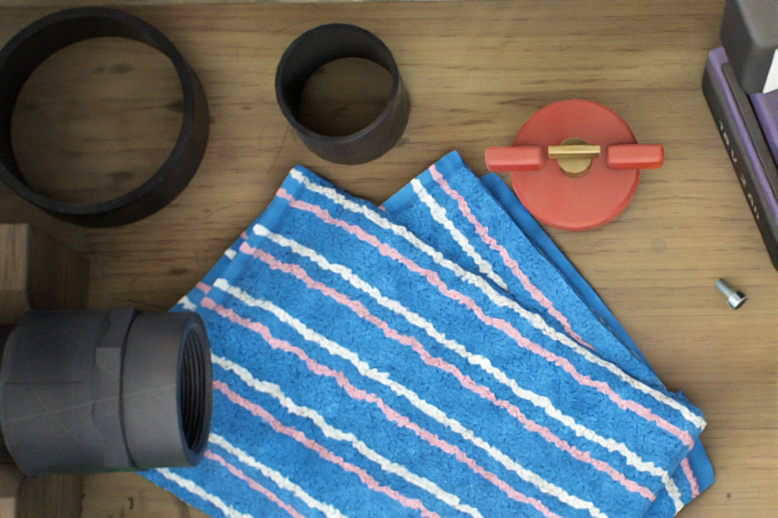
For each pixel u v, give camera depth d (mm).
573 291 911
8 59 917
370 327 894
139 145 942
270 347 890
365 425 879
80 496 906
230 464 888
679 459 884
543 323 904
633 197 937
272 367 888
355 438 877
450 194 923
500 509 865
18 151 942
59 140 943
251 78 949
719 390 919
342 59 951
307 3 957
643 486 875
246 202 937
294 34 953
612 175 903
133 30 930
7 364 787
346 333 892
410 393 886
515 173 904
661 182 939
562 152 878
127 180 939
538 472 878
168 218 935
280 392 886
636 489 874
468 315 904
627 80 949
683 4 956
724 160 941
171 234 934
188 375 851
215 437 885
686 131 943
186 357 848
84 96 947
